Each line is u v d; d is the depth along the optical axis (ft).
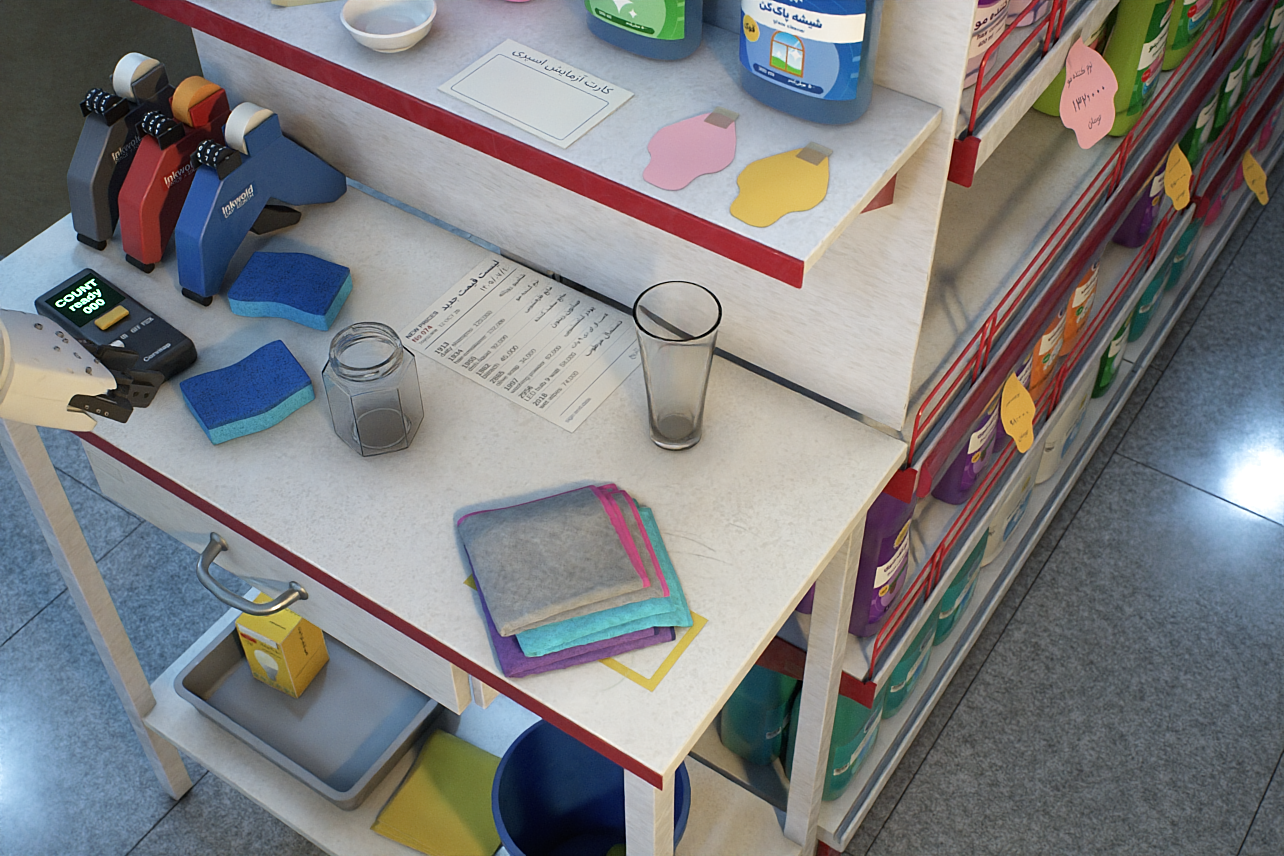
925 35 3.444
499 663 3.824
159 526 4.628
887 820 6.748
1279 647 7.349
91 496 8.098
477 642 3.869
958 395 4.835
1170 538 7.815
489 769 6.069
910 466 4.614
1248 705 7.129
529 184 4.610
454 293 4.772
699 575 4.006
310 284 4.679
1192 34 5.872
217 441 4.334
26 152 8.648
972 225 5.327
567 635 3.802
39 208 8.945
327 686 6.396
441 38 3.761
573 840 5.899
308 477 4.257
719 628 3.889
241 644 6.457
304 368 4.555
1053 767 6.917
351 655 6.501
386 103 3.654
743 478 4.235
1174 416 8.399
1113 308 6.724
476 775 6.066
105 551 7.841
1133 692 7.185
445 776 6.085
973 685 7.221
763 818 5.968
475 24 3.803
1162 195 6.844
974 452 5.730
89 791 6.893
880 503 5.027
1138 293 6.808
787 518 4.135
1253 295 9.067
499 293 4.769
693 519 4.136
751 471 4.253
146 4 3.994
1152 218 6.871
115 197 4.887
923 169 3.688
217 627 6.626
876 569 5.243
